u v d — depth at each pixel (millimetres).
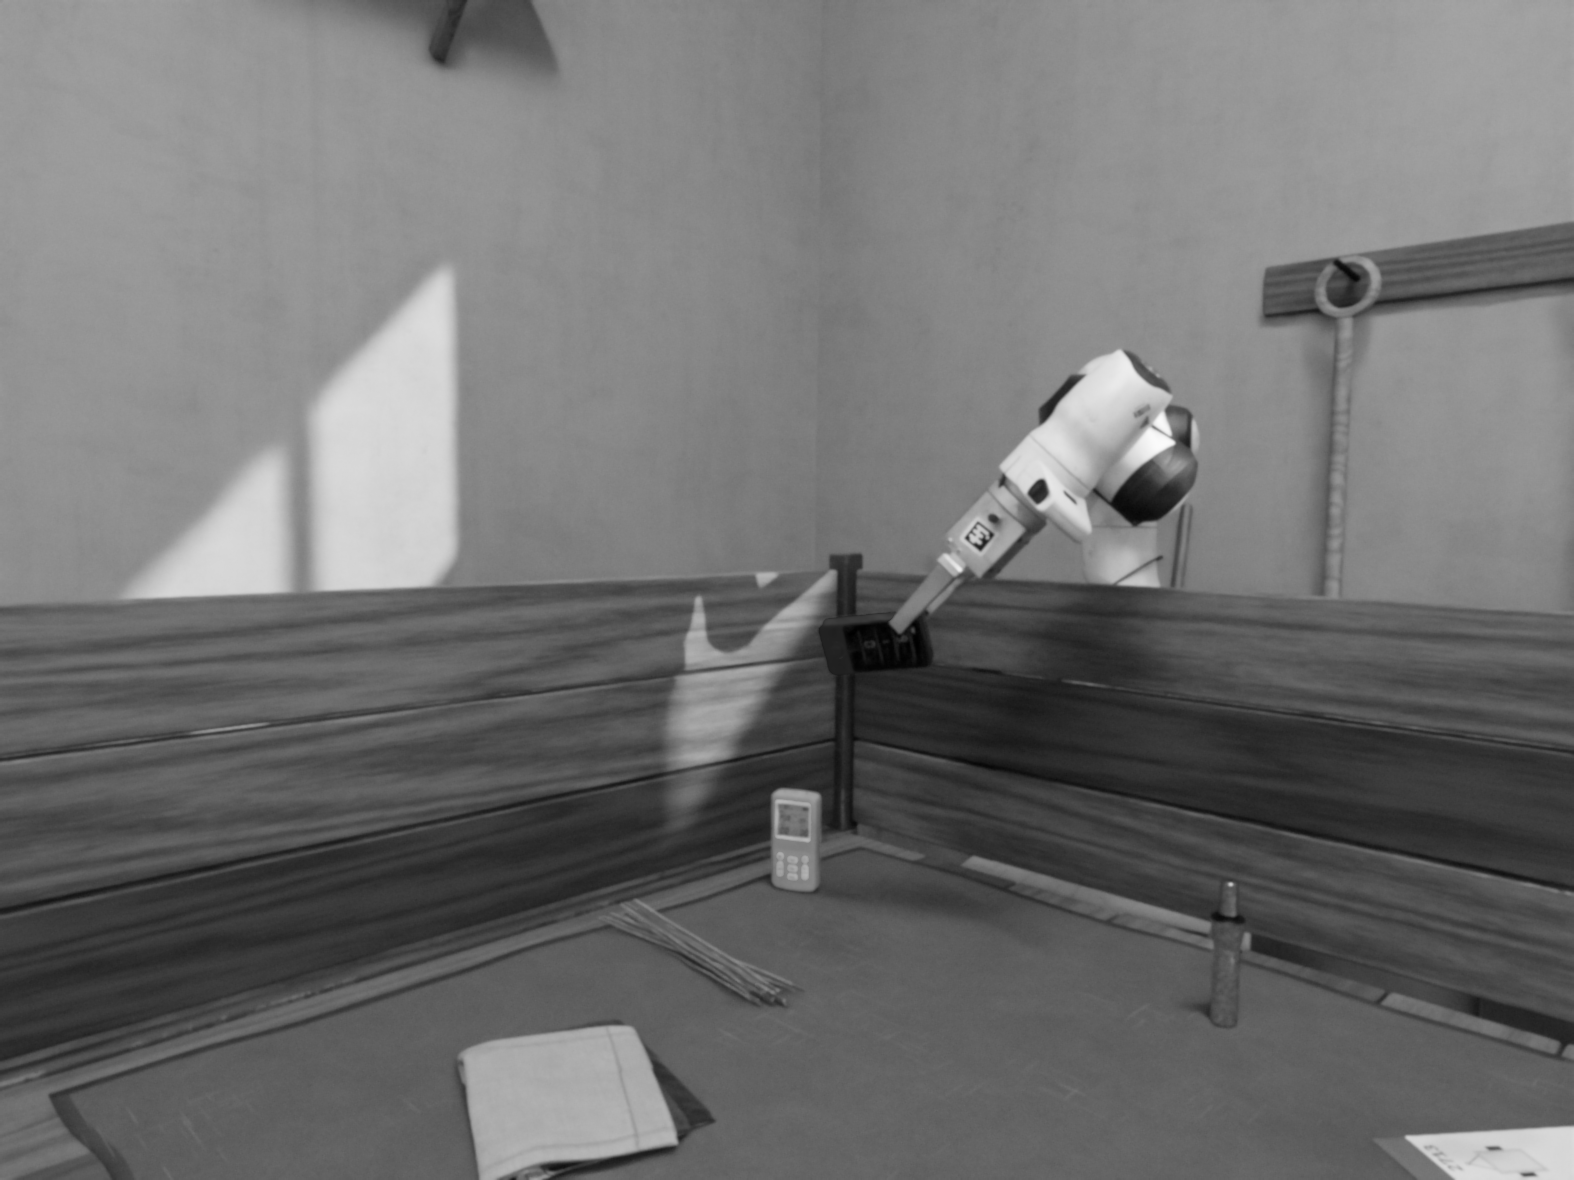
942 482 2872
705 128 2823
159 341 1963
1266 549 2279
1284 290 2207
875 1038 1002
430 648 1151
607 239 2631
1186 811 1262
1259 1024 1038
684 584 1394
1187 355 2381
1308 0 2169
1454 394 2020
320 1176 785
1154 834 1290
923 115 2859
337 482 2206
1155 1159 818
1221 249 2317
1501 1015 1935
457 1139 834
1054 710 1379
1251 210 2268
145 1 1912
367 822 1115
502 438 2465
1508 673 1026
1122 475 1166
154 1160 801
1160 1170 805
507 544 2491
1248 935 1792
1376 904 1118
